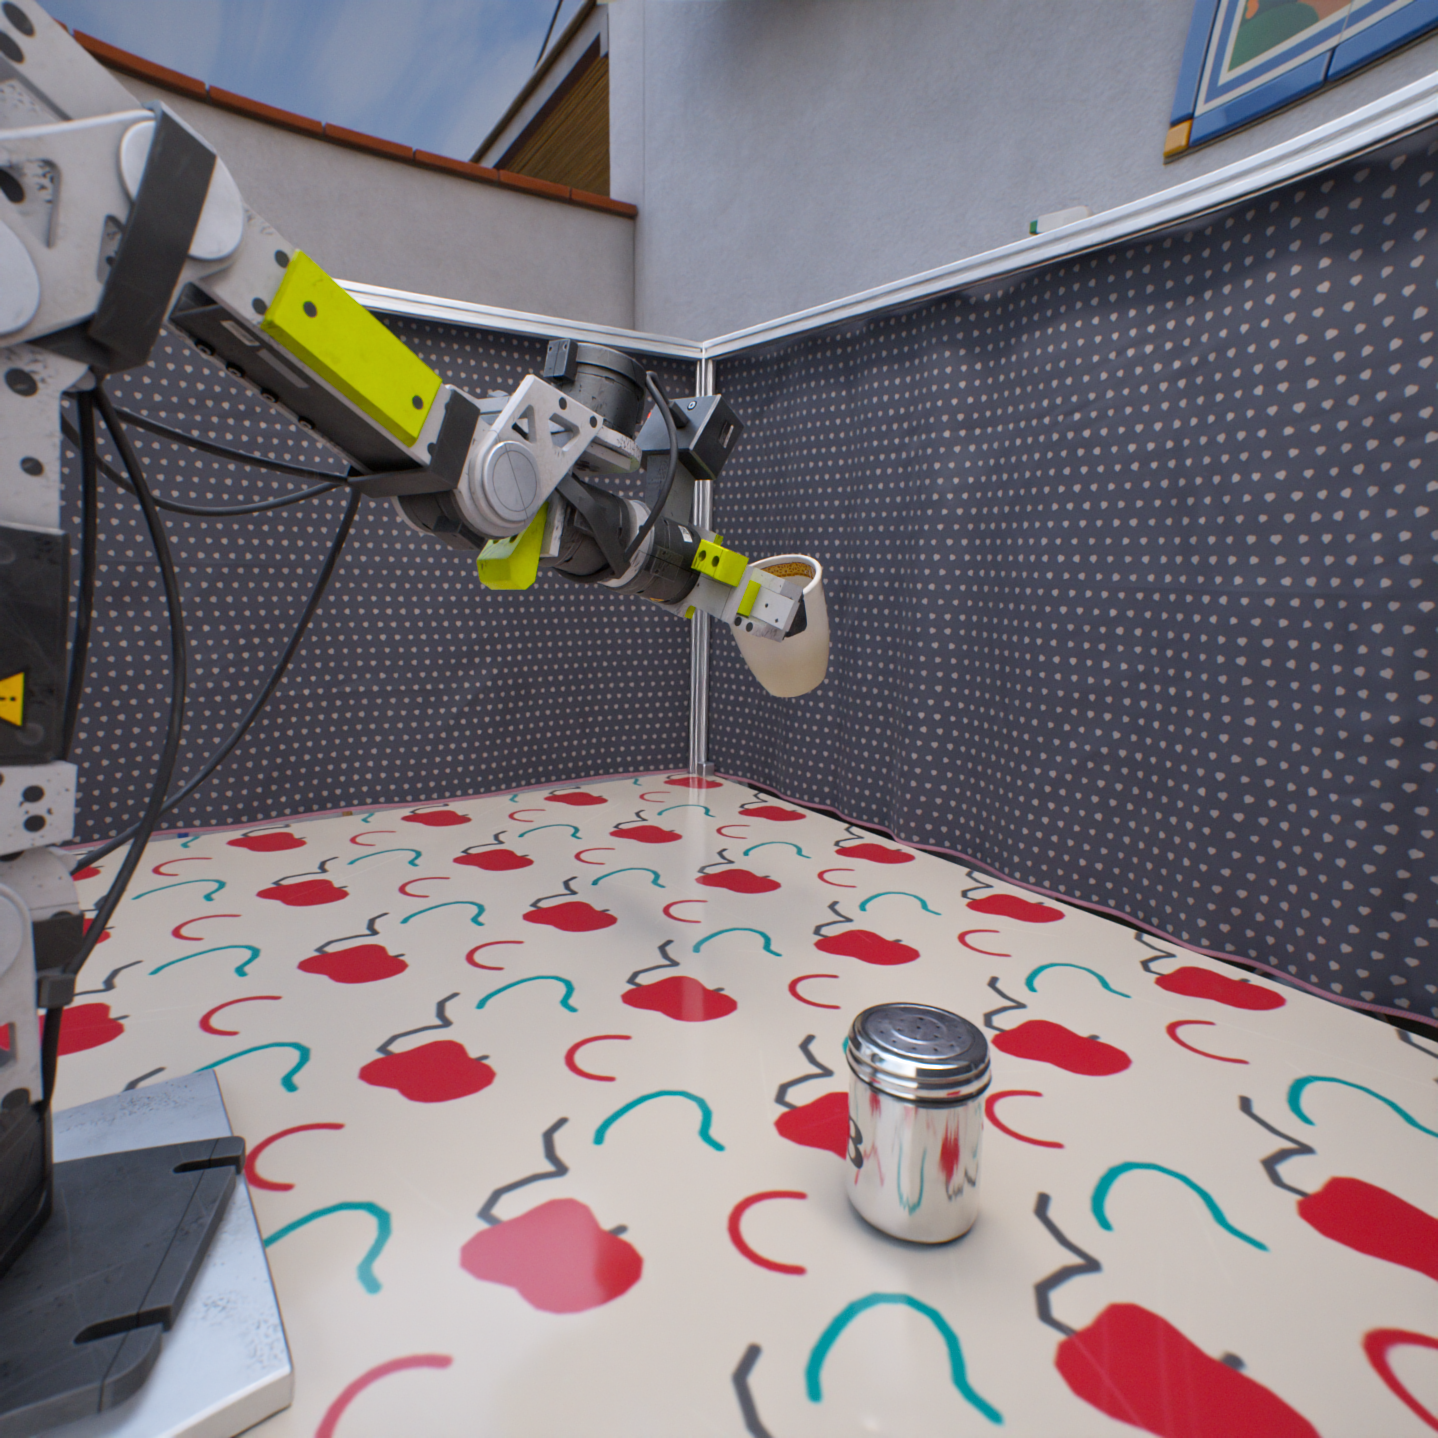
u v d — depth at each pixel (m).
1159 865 0.802
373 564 1.093
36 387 0.363
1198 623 0.757
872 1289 0.417
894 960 0.742
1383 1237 0.474
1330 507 0.685
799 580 0.786
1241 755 0.739
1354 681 0.676
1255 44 1.359
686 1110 0.540
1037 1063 0.600
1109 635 0.825
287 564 1.047
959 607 0.966
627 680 1.297
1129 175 1.503
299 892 0.867
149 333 0.381
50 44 0.364
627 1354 0.383
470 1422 0.356
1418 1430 0.387
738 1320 0.399
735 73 2.287
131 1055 0.597
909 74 1.849
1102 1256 0.443
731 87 2.304
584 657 1.260
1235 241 0.723
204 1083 0.539
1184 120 1.425
